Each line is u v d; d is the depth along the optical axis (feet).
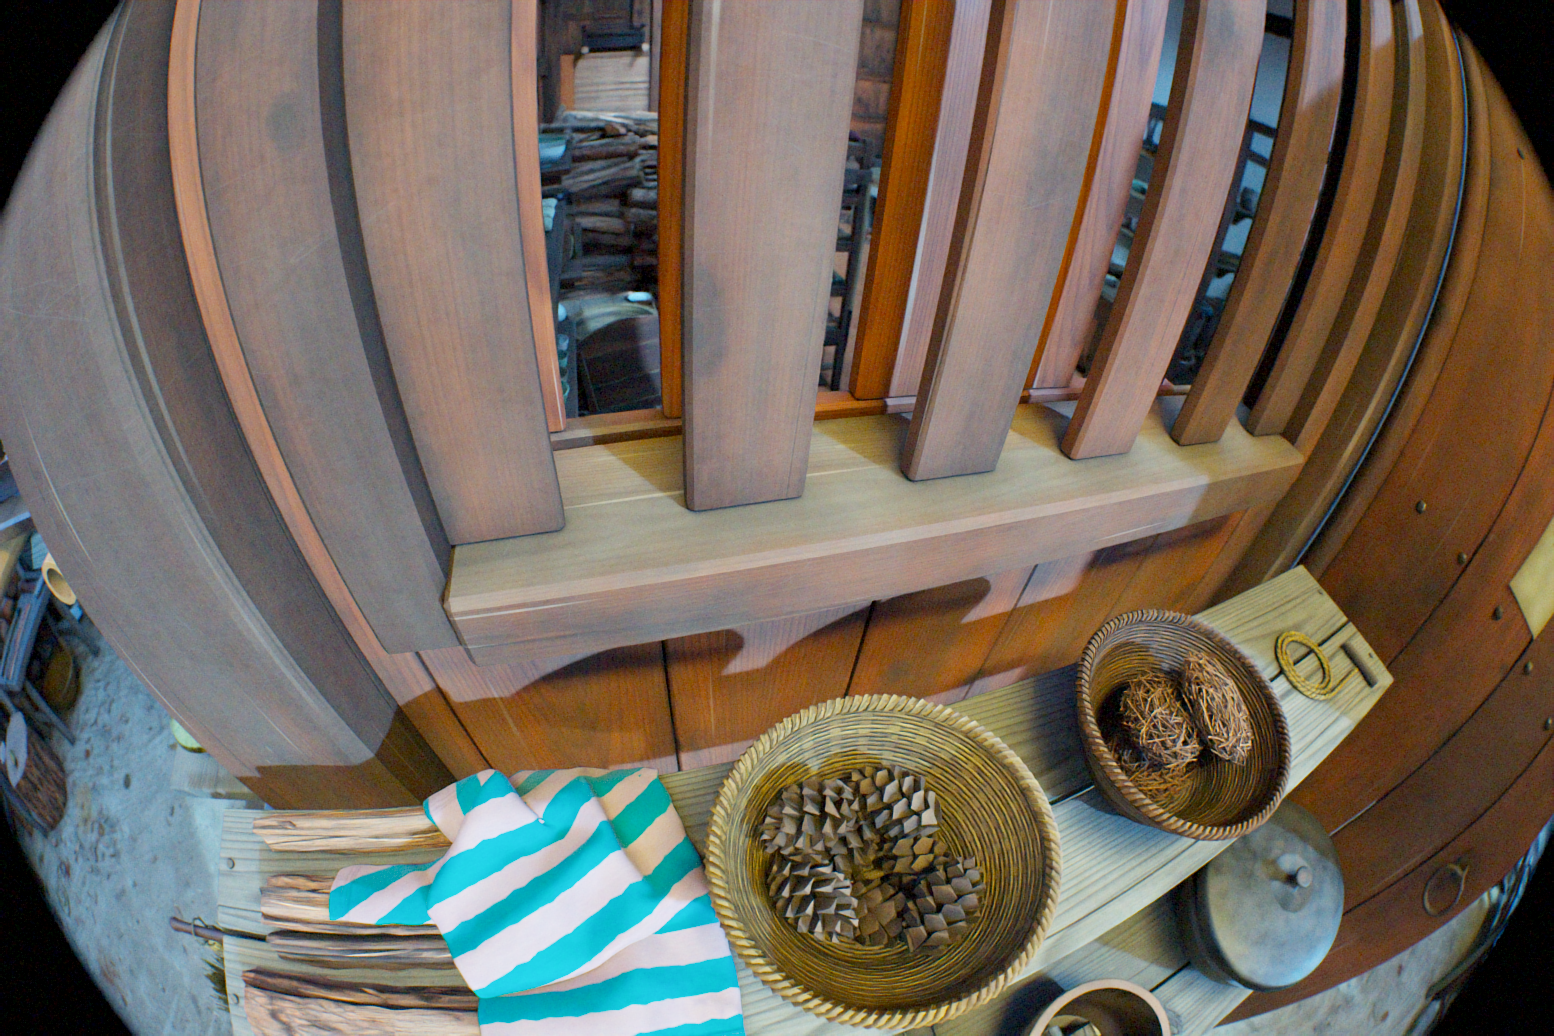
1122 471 1.584
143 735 3.901
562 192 7.062
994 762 1.143
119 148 0.341
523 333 0.930
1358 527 2.149
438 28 0.566
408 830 1.049
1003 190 0.994
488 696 1.594
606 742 1.929
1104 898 1.112
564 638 1.209
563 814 1.133
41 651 3.383
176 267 0.604
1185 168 1.035
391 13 0.519
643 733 1.950
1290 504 2.385
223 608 0.805
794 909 0.949
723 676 1.851
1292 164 1.075
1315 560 2.390
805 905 0.934
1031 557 1.538
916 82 1.115
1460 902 0.889
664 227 1.209
